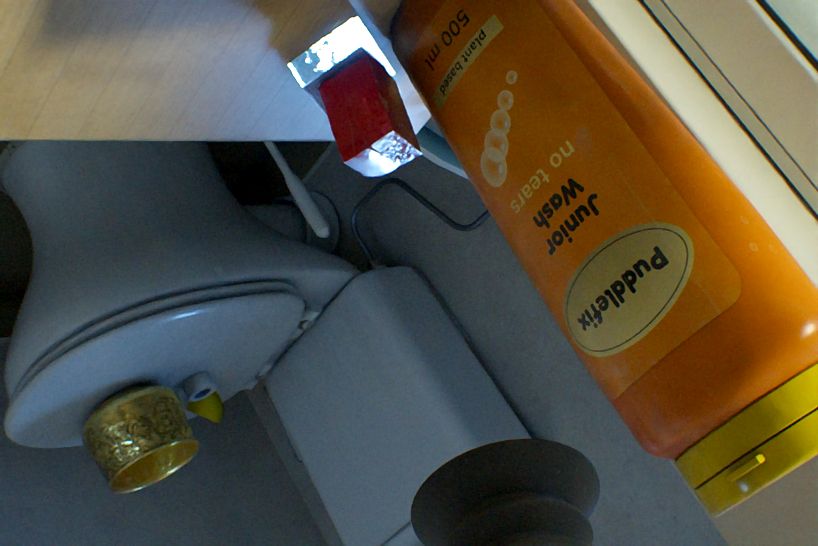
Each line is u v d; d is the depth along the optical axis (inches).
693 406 12.81
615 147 13.35
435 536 5.28
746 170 17.42
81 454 74.10
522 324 67.74
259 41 14.65
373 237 75.65
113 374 56.93
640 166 13.17
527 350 67.68
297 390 72.41
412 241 73.24
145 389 58.35
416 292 69.47
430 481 5.14
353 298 68.11
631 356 13.38
